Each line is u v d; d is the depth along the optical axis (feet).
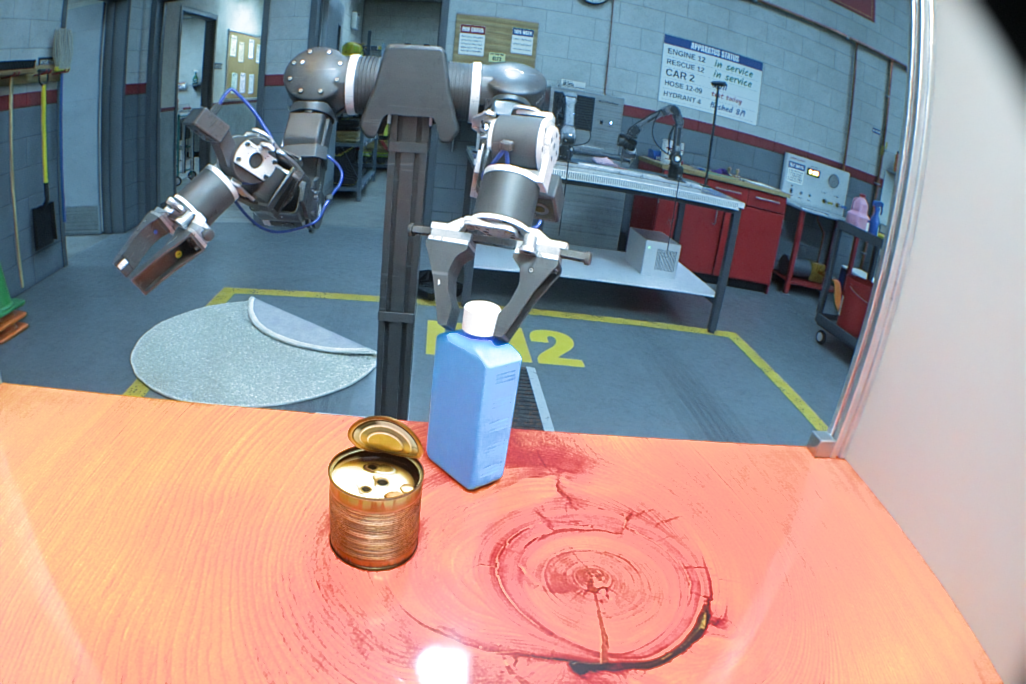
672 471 2.134
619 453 2.224
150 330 9.324
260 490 1.858
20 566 1.381
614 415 8.109
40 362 8.098
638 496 1.984
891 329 1.987
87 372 7.952
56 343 8.742
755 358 10.591
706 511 1.920
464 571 1.623
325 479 1.946
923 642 1.287
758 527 1.843
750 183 13.828
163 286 11.437
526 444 2.236
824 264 16.533
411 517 1.575
